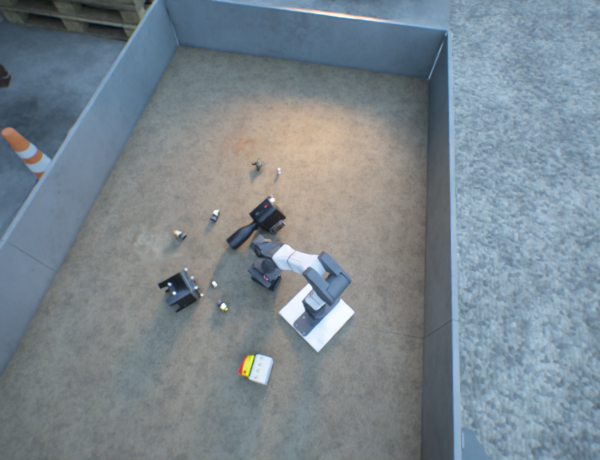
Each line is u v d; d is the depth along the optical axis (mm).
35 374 1249
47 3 2823
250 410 1212
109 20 2756
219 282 1419
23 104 2542
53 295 1380
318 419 1204
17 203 2166
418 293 1416
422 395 1243
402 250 1501
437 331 1198
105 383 1241
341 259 1476
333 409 1219
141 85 1786
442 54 1773
